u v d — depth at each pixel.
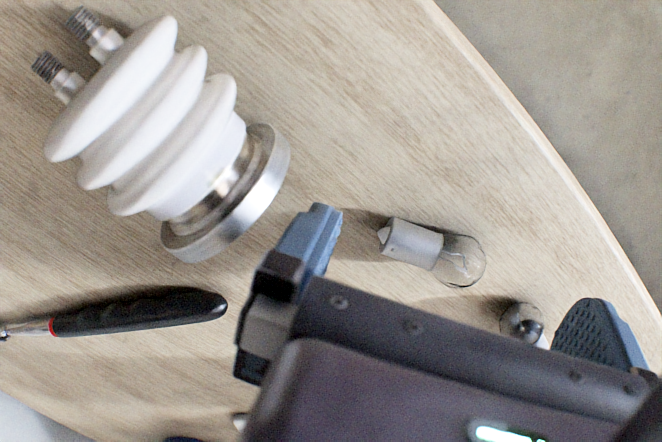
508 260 0.215
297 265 0.127
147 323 0.231
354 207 0.198
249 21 0.150
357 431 0.077
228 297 0.237
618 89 0.895
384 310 0.111
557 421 0.089
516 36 0.846
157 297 0.239
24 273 0.234
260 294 0.123
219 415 0.320
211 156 0.135
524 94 0.923
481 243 0.209
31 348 0.284
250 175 0.144
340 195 0.195
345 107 0.170
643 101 0.907
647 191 1.059
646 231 1.142
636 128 0.951
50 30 0.150
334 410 0.080
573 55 0.859
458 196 0.193
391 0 0.145
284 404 0.079
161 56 0.120
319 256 0.137
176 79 0.121
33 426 0.359
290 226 0.147
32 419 0.362
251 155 0.148
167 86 0.121
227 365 0.276
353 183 0.191
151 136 0.120
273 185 0.142
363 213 0.200
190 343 0.264
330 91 0.166
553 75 0.891
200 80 0.131
